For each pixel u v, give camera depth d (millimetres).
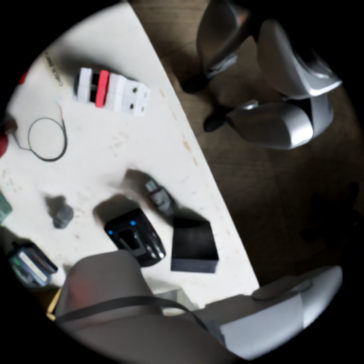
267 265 1353
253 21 224
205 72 598
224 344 50
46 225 310
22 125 236
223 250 324
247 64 819
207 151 1000
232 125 656
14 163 261
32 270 314
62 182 273
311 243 1267
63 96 222
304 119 266
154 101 226
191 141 246
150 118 235
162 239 315
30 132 241
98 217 299
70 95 222
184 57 814
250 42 775
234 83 858
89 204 289
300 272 1400
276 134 314
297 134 280
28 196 285
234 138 969
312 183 1067
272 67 226
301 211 1150
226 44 286
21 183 275
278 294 61
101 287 53
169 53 809
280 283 71
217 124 902
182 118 234
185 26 755
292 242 1260
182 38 779
